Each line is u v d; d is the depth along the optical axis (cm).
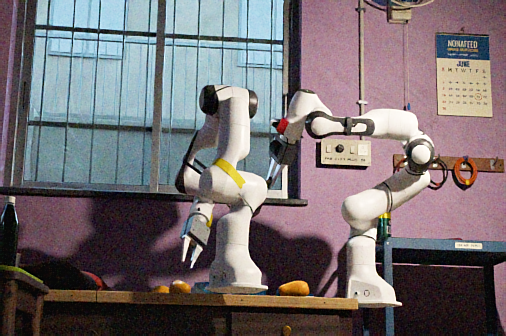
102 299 262.0
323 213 363.8
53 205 352.7
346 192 367.0
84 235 351.1
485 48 388.2
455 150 376.6
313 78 377.8
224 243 256.4
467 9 393.3
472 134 379.2
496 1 395.7
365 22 386.7
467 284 362.9
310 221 362.3
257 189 264.4
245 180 262.4
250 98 278.1
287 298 267.9
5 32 368.1
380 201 295.8
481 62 386.4
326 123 287.1
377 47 384.4
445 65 384.3
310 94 294.5
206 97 274.2
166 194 356.1
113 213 354.5
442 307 359.5
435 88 382.6
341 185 367.5
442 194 371.2
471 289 362.6
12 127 368.8
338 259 359.7
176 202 358.3
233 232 256.7
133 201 356.5
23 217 350.3
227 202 262.5
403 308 357.7
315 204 364.3
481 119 381.3
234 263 249.4
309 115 289.1
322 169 368.3
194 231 296.8
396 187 295.1
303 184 365.9
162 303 263.7
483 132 379.9
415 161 286.9
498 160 375.6
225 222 257.9
